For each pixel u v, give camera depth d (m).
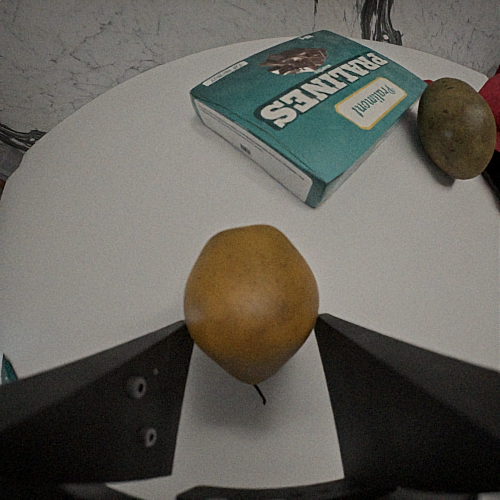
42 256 0.151
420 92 0.103
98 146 0.171
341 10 0.135
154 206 0.142
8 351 0.135
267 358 0.065
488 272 0.099
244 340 0.060
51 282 0.142
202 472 0.094
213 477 0.092
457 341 0.094
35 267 0.150
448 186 0.119
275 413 0.103
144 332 0.123
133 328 0.124
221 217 0.134
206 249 0.077
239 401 0.107
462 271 0.104
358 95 0.105
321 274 0.119
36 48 0.083
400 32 0.147
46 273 0.146
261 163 0.131
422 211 0.118
